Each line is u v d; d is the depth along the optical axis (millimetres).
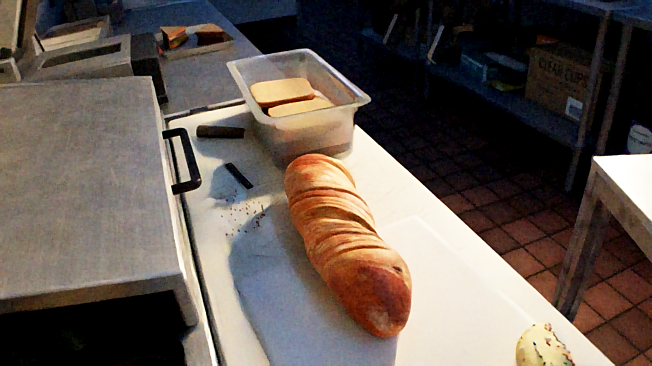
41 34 1647
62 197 483
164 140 767
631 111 2194
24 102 716
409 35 3497
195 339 427
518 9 3161
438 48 474
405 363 406
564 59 2194
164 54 1331
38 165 538
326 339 436
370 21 5362
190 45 1486
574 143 2049
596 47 1798
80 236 427
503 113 2978
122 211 472
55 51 1087
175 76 1221
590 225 742
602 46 1783
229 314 471
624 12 1616
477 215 2072
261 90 837
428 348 418
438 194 2235
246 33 5154
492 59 2798
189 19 1868
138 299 507
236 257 547
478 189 2248
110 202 485
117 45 1116
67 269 385
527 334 406
